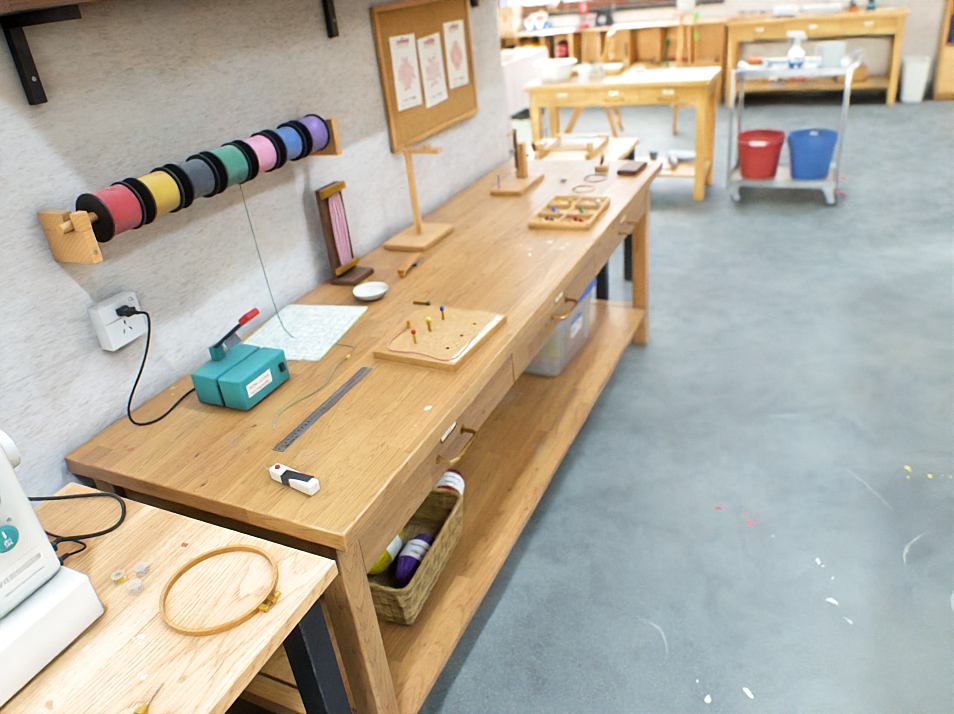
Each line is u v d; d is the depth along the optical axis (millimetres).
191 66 1509
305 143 1677
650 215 4535
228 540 1103
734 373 2788
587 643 1765
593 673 1689
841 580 1848
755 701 1579
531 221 2197
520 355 1769
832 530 2006
